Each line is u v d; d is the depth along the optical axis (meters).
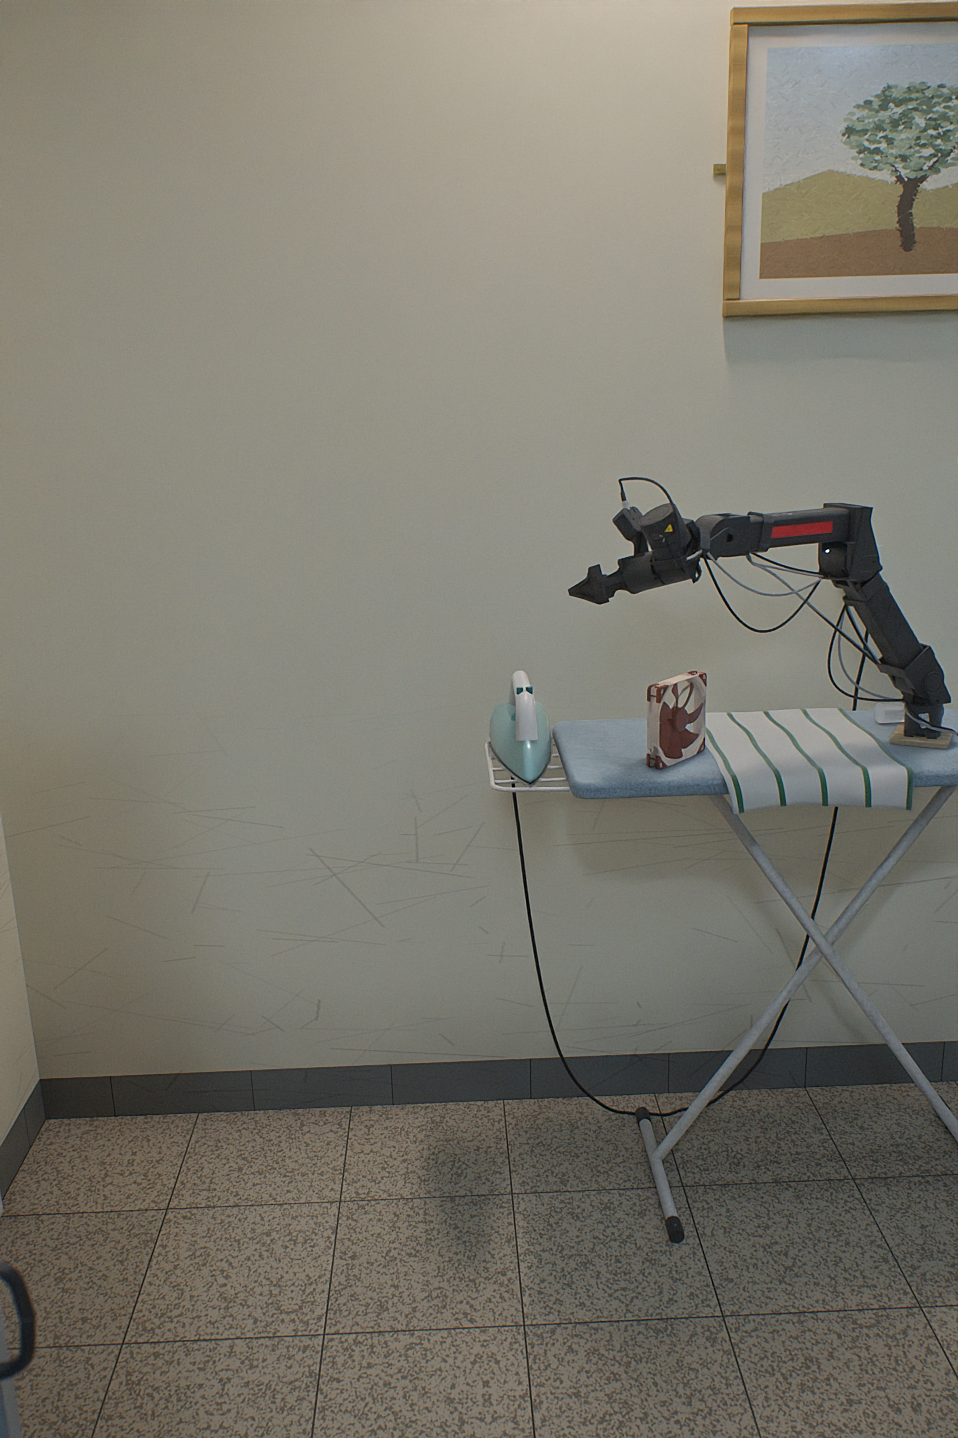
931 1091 2.221
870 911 2.463
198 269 2.087
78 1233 2.190
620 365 2.152
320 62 2.004
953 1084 2.567
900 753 1.980
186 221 2.065
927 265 2.108
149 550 2.218
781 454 2.203
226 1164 2.373
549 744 2.064
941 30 2.006
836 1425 1.740
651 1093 2.565
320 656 2.282
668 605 2.275
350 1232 2.171
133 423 2.155
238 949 2.445
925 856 2.432
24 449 2.162
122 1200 2.276
